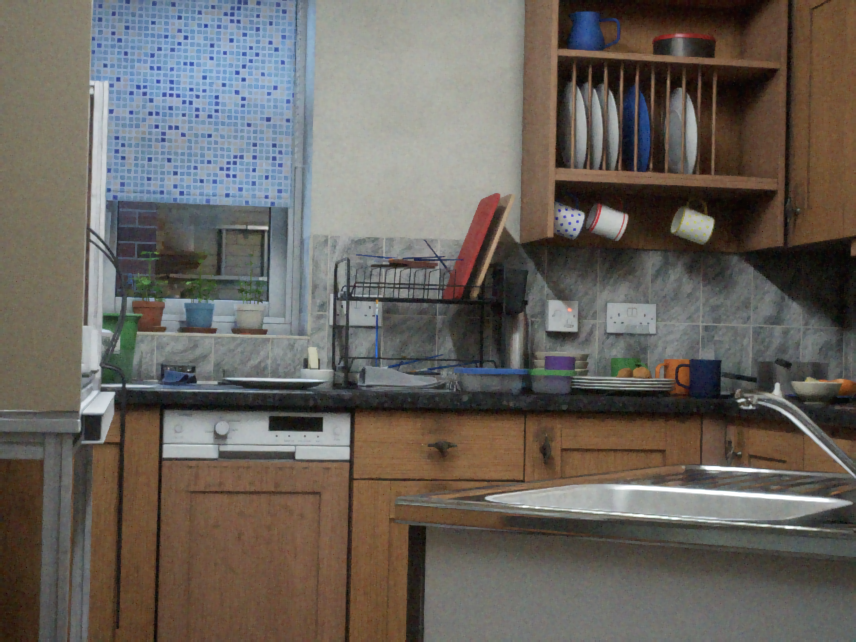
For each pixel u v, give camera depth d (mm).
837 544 1450
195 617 3744
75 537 3314
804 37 4279
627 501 1993
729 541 1502
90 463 3323
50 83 2167
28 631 3668
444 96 4467
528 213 4407
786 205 4271
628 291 4554
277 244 4643
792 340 4643
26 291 2155
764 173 4425
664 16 4579
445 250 4459
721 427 3980
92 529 3700
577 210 4327
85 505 3319
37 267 2158
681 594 1545
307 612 3793
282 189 4426
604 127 4293
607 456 3931
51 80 2167
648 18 4570
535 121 4359
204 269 10701
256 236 10770
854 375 4599
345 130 4414
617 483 2027
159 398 3704
